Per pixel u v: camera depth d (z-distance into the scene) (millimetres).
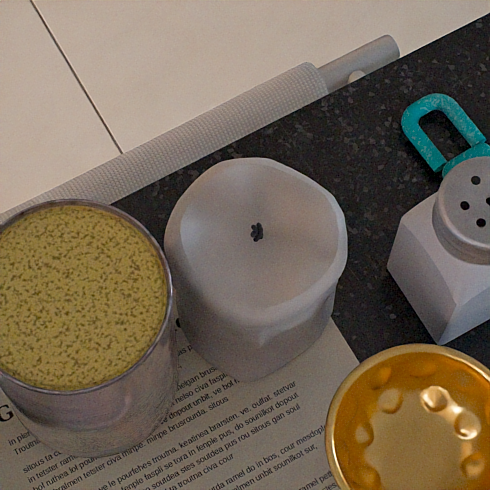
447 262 549
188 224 548
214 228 554
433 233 551
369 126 648
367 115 650
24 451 588
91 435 545
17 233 509
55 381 489
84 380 489
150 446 590
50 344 494
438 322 588
